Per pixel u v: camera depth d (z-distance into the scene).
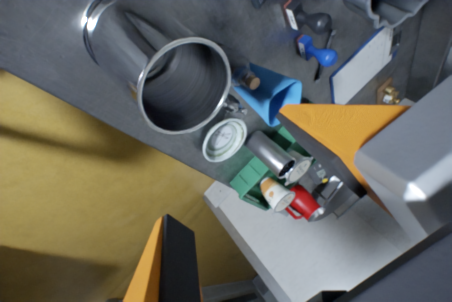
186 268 0.072
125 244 1.952
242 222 1.919
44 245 1.498
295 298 1.566
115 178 1.500
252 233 1.849
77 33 0.253
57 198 1.355
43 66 0.253
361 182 0.050
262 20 0.372
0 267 1.412
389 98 0.789
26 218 1.320
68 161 1.262
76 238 1.614
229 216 1.990
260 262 1.744
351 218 1.574
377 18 0.367
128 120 0.345
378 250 1.449
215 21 0.330
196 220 2.361
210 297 3.601
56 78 0.266
